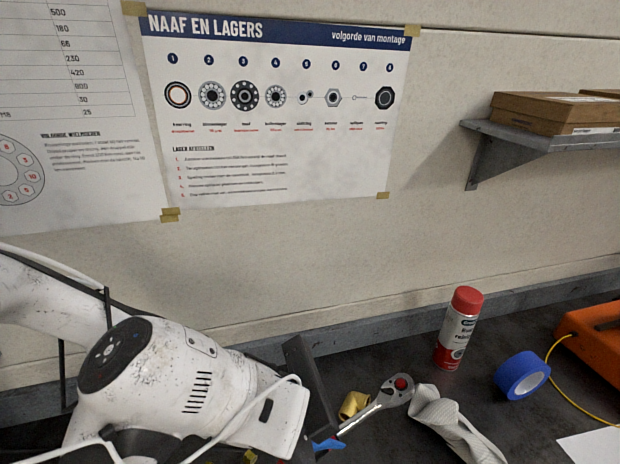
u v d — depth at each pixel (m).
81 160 0.486
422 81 0.577
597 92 0.621
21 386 0.656
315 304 0.779
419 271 0.827
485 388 0.782
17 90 0.424
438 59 0.566
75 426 0.281
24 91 0.427
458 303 0.728
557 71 0.647
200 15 0.440
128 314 0.377
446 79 0.589
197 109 0.496
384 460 0.638
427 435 0.682
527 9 0.567
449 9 0.530
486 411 0.732
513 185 0.770
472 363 0.844
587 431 0.700
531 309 1.032
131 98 0.465
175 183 0.542
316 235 0.679
